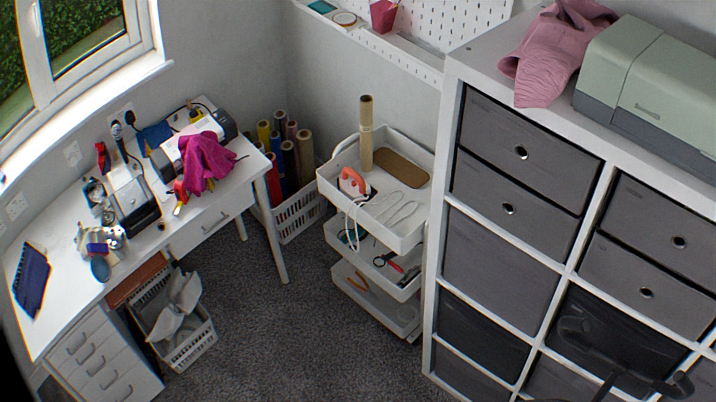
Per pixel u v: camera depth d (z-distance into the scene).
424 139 1.899
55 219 1.133
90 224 1.206
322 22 1.926
